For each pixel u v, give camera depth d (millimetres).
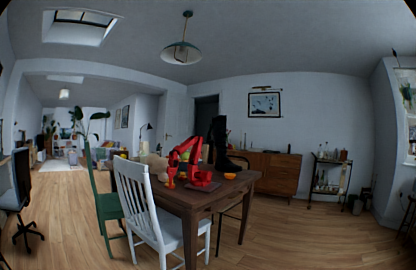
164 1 924
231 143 3254
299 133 2409
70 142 4754
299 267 778
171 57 1319
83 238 902
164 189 729
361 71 1247
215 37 1703
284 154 2309
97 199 814
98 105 5317
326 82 1971
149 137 4612
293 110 2453
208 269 926
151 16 1151
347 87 1689
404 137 459
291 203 2213
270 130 2748
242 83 3042
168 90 3186
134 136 4181
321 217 1543
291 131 2502
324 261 720
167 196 667
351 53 1015
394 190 581
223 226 1653
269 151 2447
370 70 1031
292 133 2492
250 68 2633
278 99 2606
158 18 1215
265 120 2799
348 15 427
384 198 788
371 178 1408
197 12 1166
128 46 1739
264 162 2401
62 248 593
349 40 800
